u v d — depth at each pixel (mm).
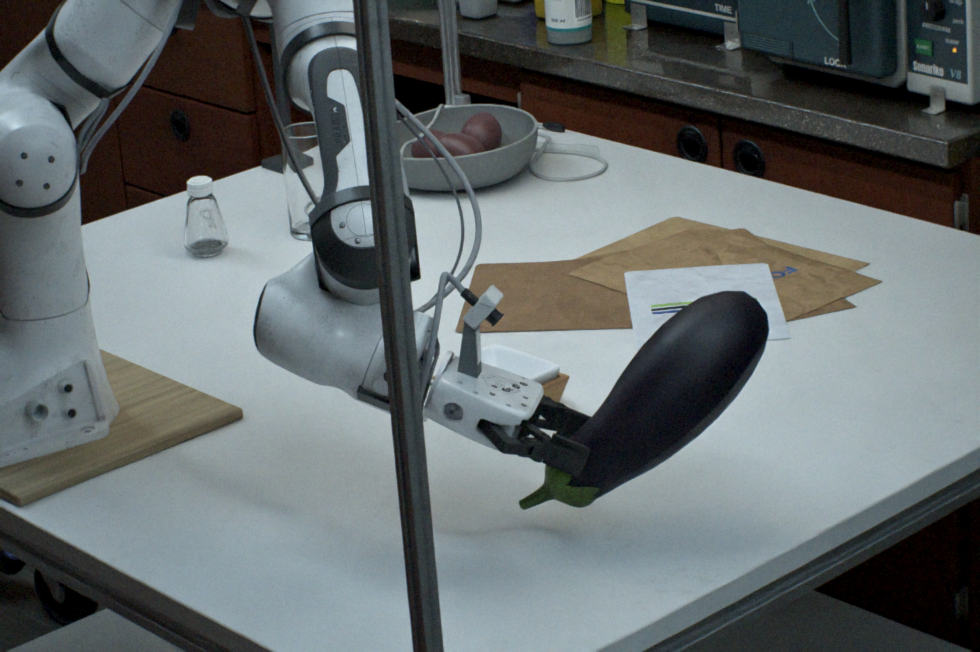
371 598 2485
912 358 2944
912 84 3572
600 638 2377
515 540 2582
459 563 2543
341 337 2541
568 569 2513
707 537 2556
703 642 2476
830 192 3651
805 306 3113
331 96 2563
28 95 2782
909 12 3534
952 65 3504
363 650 2387
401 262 2085
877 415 2802
